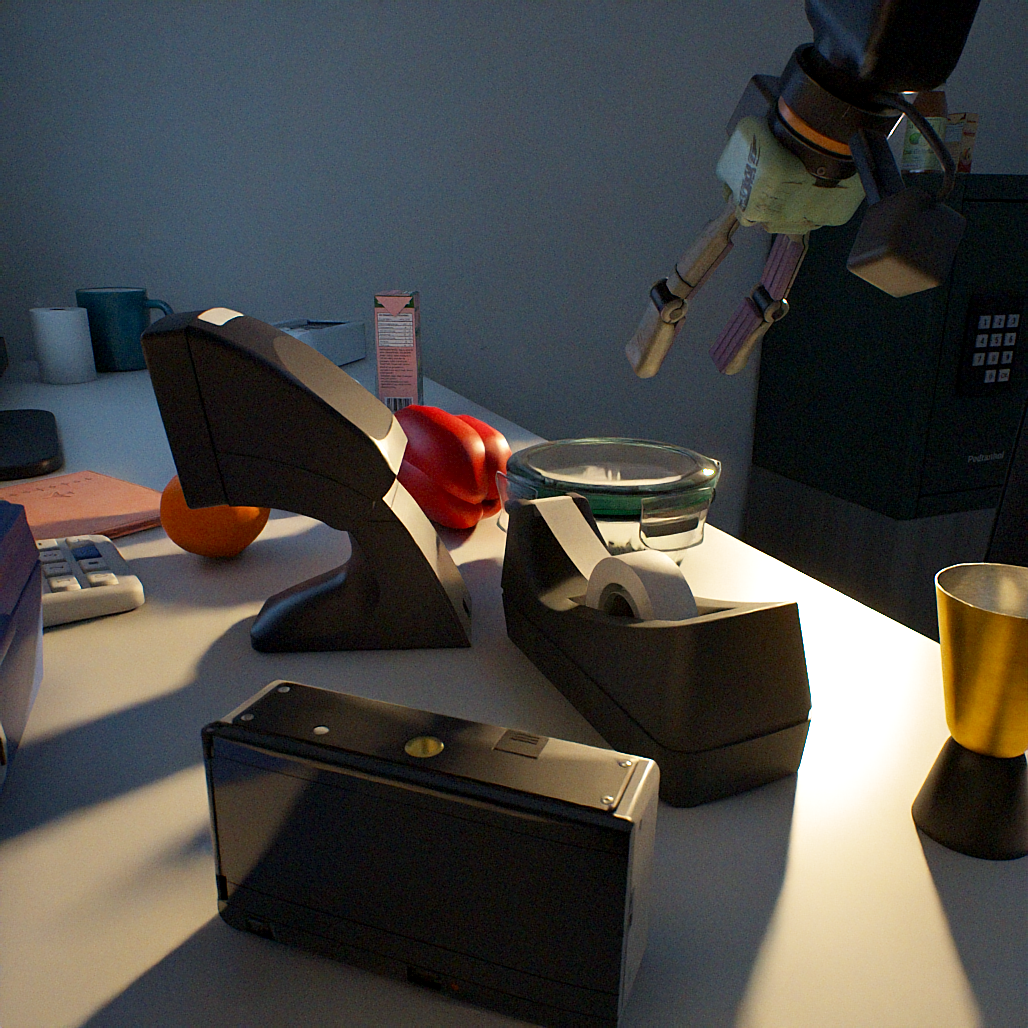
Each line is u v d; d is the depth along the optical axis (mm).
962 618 274
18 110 1199
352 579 425
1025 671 269
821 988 242
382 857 228
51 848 292
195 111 1276
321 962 248
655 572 352
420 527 436
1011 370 1484
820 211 366
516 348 1569
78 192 1249
